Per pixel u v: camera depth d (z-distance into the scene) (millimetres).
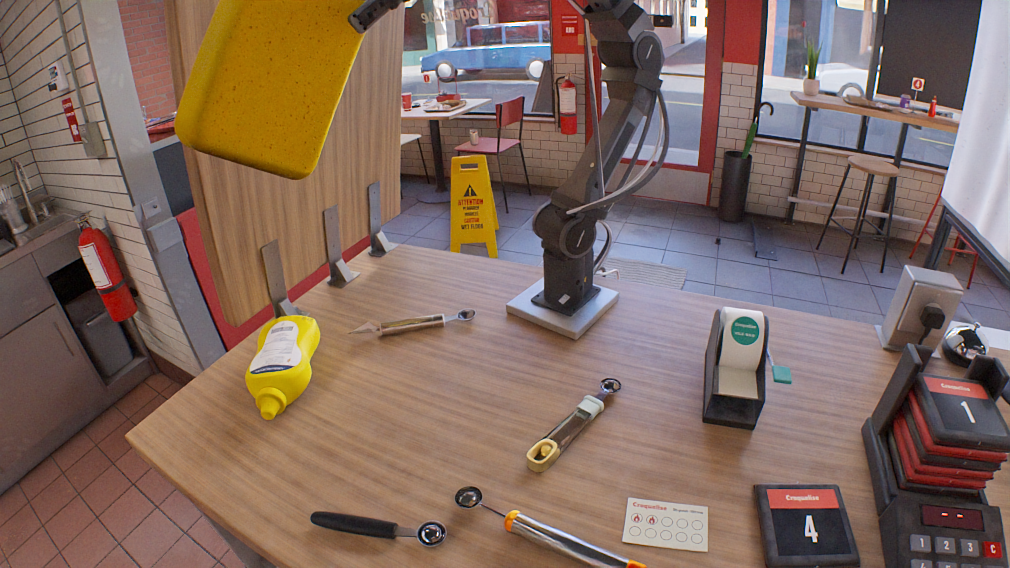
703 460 488
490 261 928
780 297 2322
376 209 960
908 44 2265
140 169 1305
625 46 597
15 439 1335
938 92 2298
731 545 392
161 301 1573
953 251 2401
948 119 2284
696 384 596
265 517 447
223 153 342
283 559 404
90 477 1447
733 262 2678
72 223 1523
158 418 574
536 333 720
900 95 2443
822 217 3041
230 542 709
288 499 470
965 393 360
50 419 1488
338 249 883
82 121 1266
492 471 503
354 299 835
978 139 1190
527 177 3704
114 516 1308
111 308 1561
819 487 414
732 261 2690
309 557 408
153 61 3837
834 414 515
